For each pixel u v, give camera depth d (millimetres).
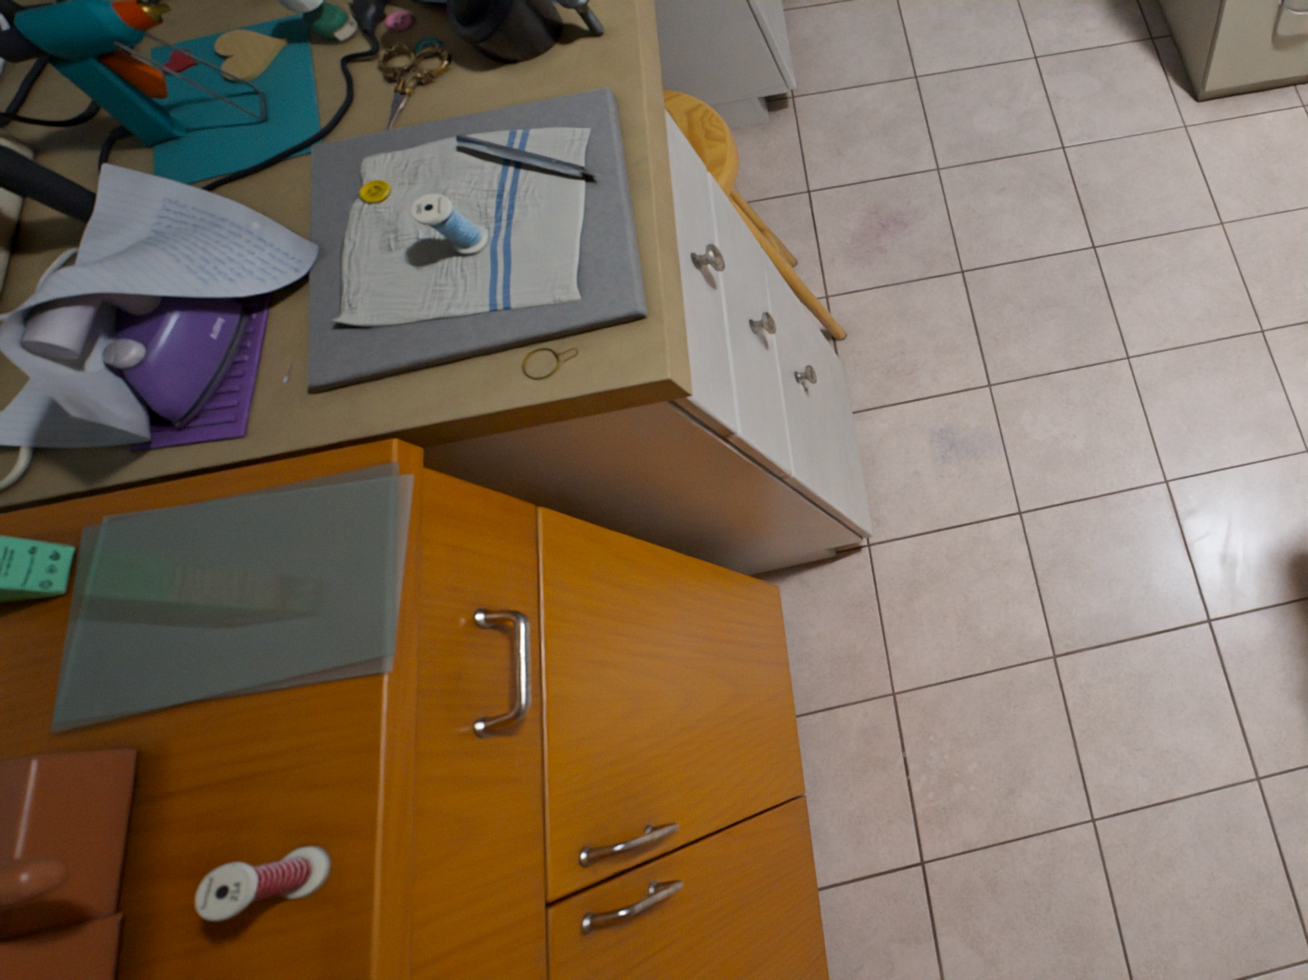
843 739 1197
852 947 1104
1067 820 1163
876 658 1239
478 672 538
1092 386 1404
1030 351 1426
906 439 1365
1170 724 1211
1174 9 1631
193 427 545
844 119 1600
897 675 1230
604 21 679
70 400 472
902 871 1137
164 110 619
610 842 638
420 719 481
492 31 623
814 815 1161
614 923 618
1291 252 1506
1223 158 1579
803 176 1550
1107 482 1343
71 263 591
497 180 606
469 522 564
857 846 1147
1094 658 1243
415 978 436
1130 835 1157
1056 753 1194
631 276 580
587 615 681
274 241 599
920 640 1249
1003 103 1619
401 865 436
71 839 395
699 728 835
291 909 414
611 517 852
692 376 640
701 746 830
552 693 610
